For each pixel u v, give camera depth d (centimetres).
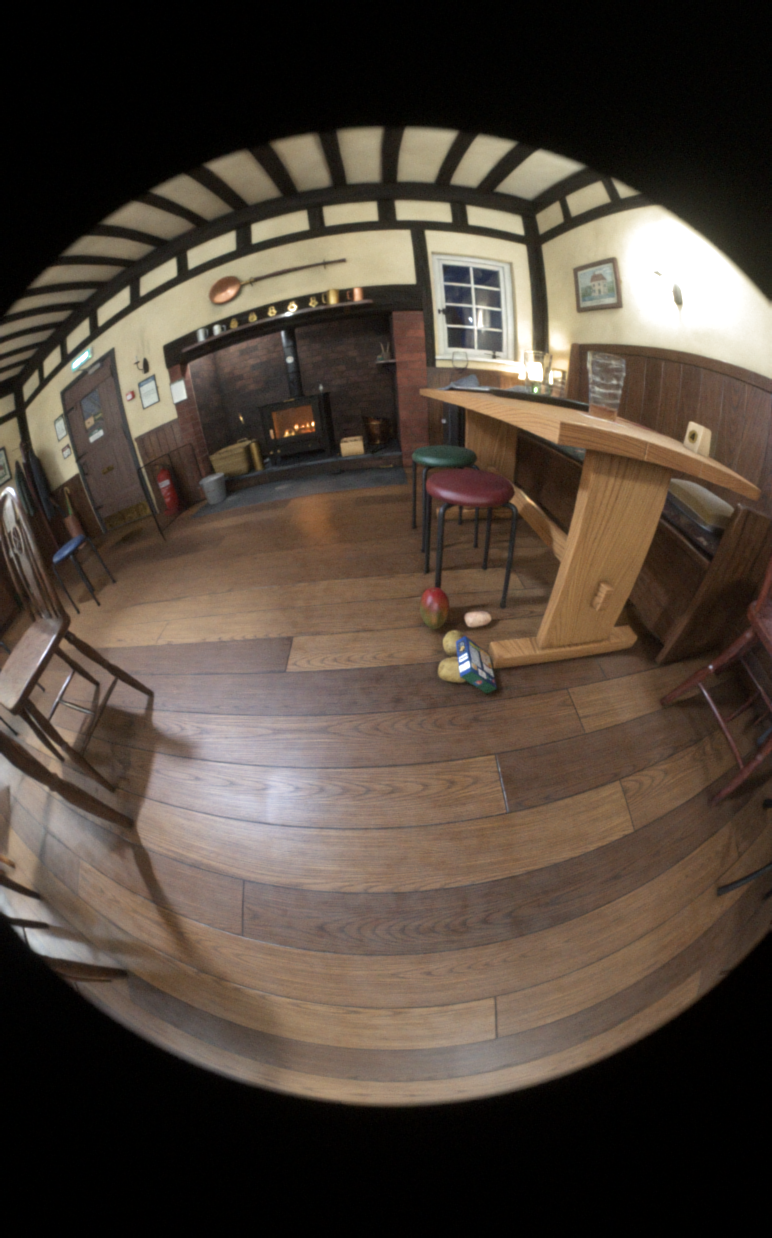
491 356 192.3
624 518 58.6
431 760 73.2
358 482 230.2
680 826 43.4
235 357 217.7
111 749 71.7
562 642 88.4
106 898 31.2
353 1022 20.5
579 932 32.8
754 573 55.5
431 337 176.0
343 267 125.8
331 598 124.0
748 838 26.0
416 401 215.9
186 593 137.0
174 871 46.7
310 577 136.4
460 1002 24.5
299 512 195.4
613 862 44.1
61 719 77.2
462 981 29.4
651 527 59.7
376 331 218.2
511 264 118.4
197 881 46.2
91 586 152.9
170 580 149.0
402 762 73.4
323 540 161.6
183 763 71.9
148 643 111.3
